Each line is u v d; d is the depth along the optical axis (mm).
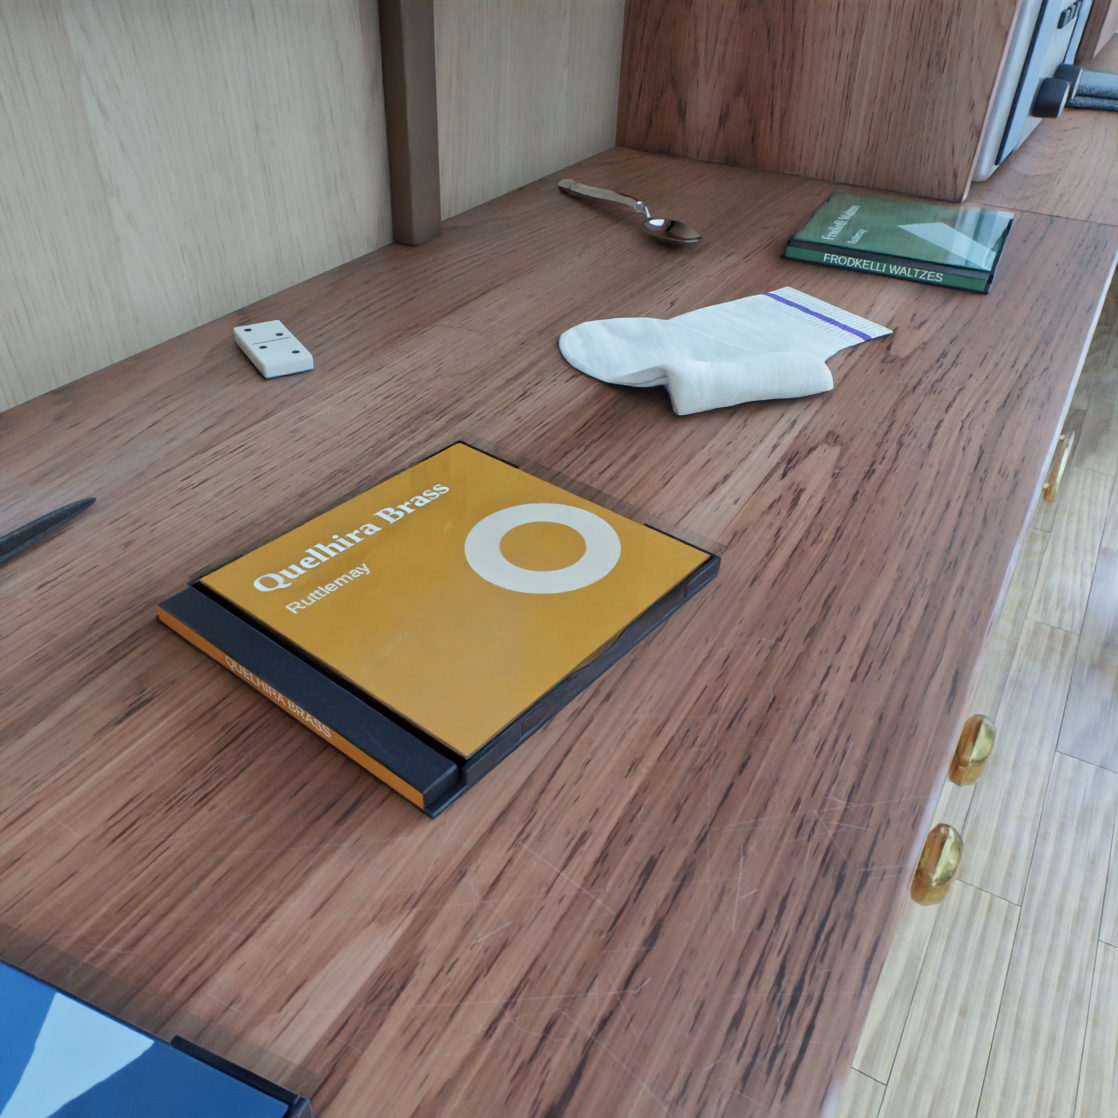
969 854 1004
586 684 290
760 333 505
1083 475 1636
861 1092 807
